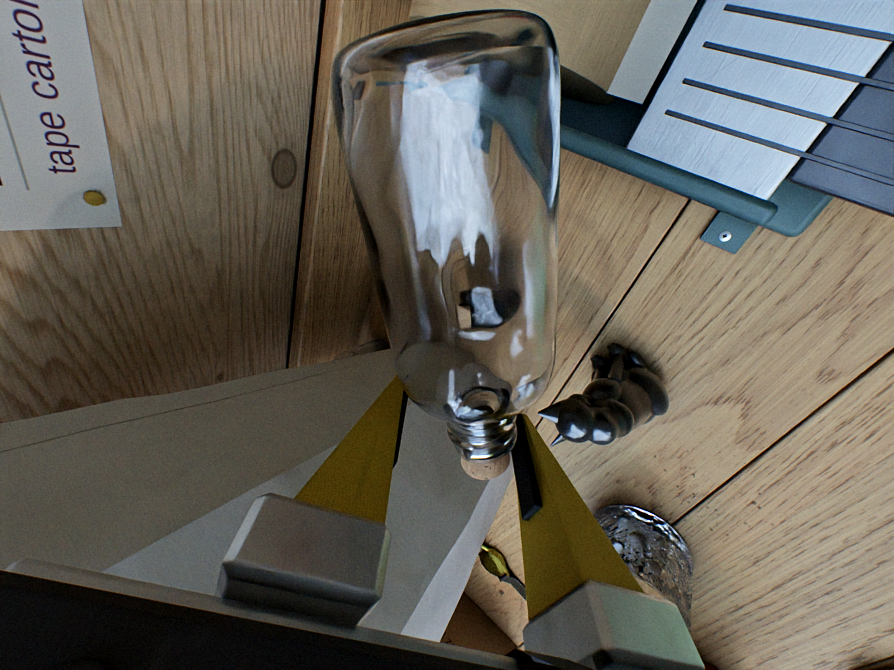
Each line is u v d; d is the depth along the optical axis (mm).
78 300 250
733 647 316
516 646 492
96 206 229
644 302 282
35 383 257
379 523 58
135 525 136
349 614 50
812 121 145
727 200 124
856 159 141
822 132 146
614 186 272
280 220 336
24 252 216
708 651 331
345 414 235
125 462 162
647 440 311
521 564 445
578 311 315
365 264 431
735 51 152
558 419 238
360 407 246
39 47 179
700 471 292
